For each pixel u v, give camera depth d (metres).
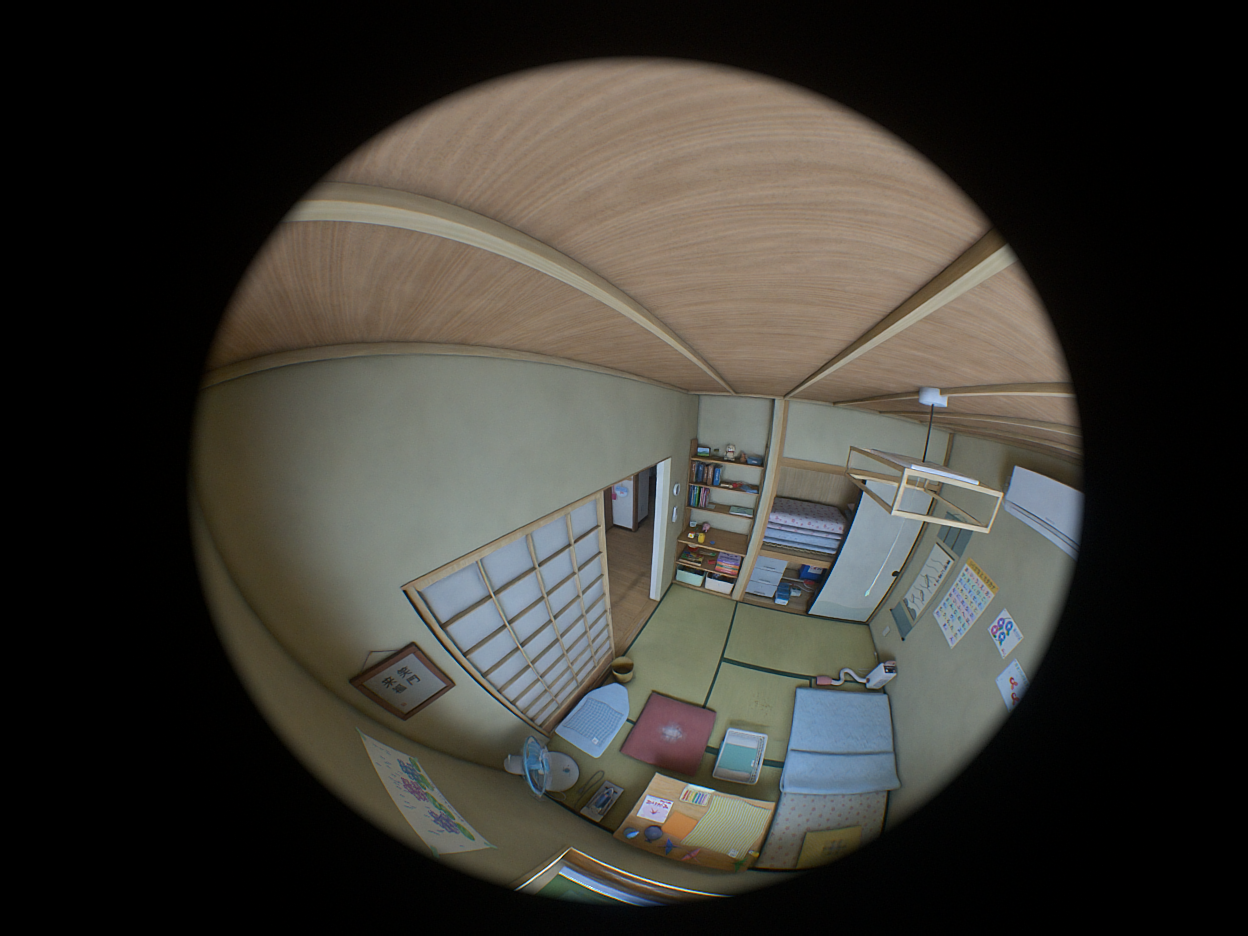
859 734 0.608
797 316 0.312
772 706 1.216
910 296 0.117
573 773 0.748
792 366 0.702
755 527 2.268
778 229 0.119
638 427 1.448
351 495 0.299
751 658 1.767
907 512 0.412
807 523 2.159
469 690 0.556
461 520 0.580
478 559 0.665
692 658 1.861
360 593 0.301
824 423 1.682
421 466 0.457
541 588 0.972
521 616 0.856
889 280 0.115
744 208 0.103
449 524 0.546
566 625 1.192
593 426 1.063
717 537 2.794
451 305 0.256
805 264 0.162
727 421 2.561
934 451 1.124
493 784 0.354
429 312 0.252
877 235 0.065
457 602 0.614
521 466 0.755
